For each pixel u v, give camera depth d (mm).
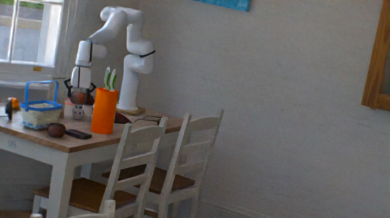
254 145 5776
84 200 4618
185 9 5931
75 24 5594
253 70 5736
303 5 5543
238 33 5764
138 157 4587
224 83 5840
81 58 4891
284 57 5629
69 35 5606
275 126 5696
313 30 5525
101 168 6181
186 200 6020
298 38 5575
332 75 5491
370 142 5414
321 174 5577
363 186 5458
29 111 4594
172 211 5477
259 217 5787
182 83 5987
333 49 5475
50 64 5639
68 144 4449
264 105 5720
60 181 4463
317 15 5506
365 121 5418
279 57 5645
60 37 5605
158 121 5140
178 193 5109
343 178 5513
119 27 5065
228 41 5802
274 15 5638
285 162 5684
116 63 6032
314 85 5551
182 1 5937
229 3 5726
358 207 5483
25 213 5692
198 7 5884
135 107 5436
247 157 5806
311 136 5587
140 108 5483
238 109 5808
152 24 6059
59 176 4463
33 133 4547
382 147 5383
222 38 5821
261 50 5699
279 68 5651
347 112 5466
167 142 5240
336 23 5453
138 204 4788
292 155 5658
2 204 5667
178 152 4919
